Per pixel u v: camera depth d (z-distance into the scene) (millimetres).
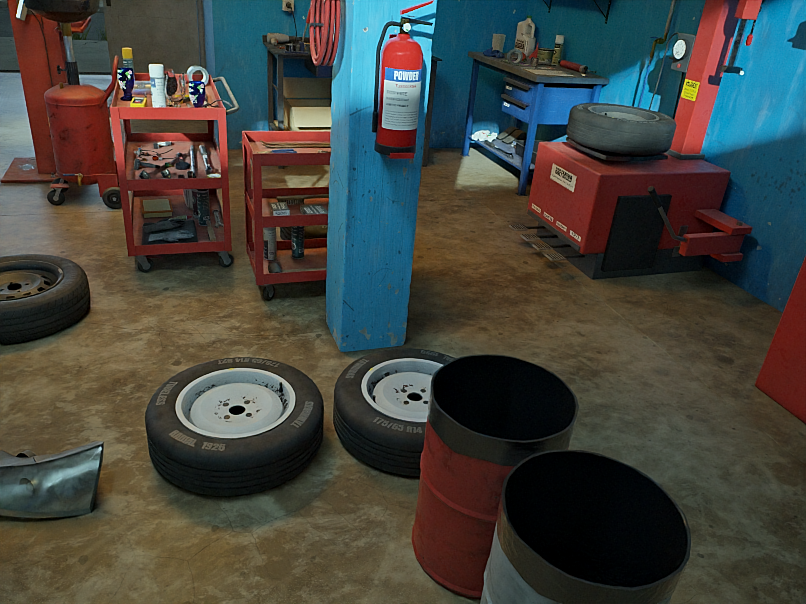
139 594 1715
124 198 3113
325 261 3376
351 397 2264
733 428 2579
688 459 2388
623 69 4616
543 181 3939
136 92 3417
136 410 2380
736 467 2370
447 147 6129
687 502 2189
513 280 3640
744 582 1911
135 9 6593
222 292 3237
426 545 1813
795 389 2666
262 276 3073
